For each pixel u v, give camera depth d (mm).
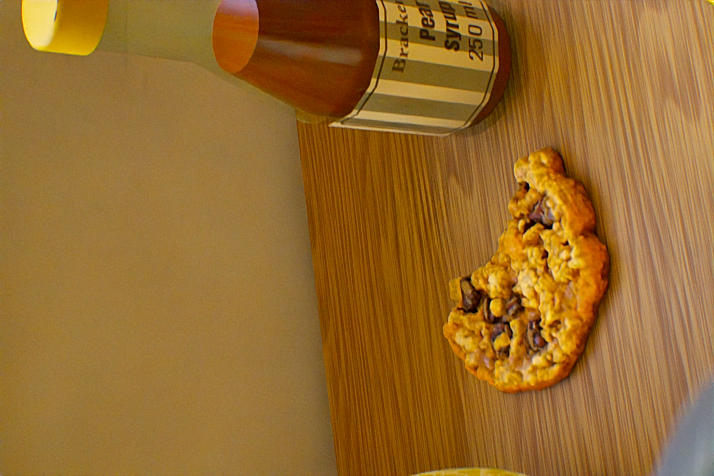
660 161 377
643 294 382
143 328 489
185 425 491
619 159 391
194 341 504
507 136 434
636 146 385
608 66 395
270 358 528
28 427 446
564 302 395
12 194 463
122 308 484
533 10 424
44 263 466
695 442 53
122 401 475
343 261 516
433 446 465
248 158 546
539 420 419
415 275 476
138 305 490
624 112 390
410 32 385
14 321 452
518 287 411
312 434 534
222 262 523
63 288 469
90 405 465
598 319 397
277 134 560
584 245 390
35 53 484
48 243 469
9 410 443
